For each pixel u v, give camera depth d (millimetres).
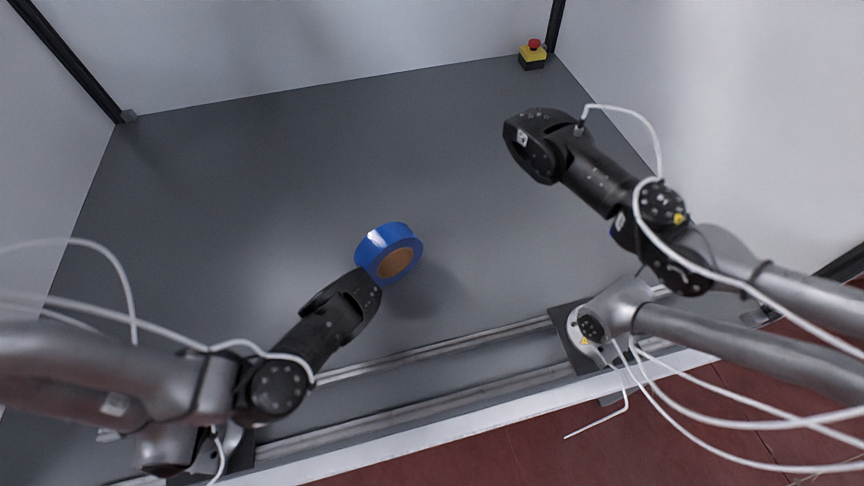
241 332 709
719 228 401
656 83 860
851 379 314
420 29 1125
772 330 1567
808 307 318
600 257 794
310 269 788
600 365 627
